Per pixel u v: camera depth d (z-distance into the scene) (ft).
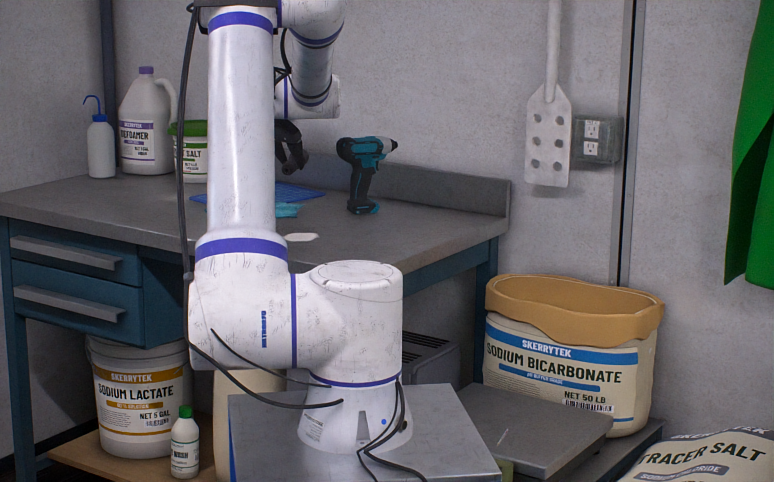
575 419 8.999
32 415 12.235
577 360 9.210
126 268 10.002
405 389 7.804
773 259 8.609
